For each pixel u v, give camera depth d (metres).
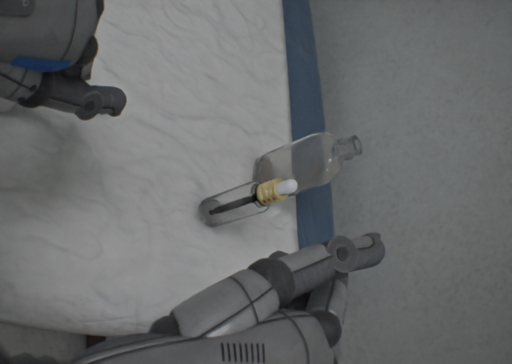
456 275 0.493
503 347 0.419
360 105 0.673
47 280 0.284
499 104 0.502
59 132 0.323
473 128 0.524
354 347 0.565
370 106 0.658
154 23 0.437
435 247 0.524
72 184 0.320
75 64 0.177
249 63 0.550
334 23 0.761
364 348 0.554
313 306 0.171
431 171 0.557
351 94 0.691
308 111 0.631
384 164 0.614
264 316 0.150
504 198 0.471
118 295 0.327
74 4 0.153
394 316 0.538
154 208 0.376
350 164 0.658
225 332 0.140
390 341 0.530
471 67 0.543
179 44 0.459
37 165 0.301
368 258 0.188
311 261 0.173
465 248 0.494
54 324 0.311
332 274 0.178
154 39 0.431
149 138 0.394
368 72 0.677
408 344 0.511
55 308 0.295
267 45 0.597
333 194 0.666
